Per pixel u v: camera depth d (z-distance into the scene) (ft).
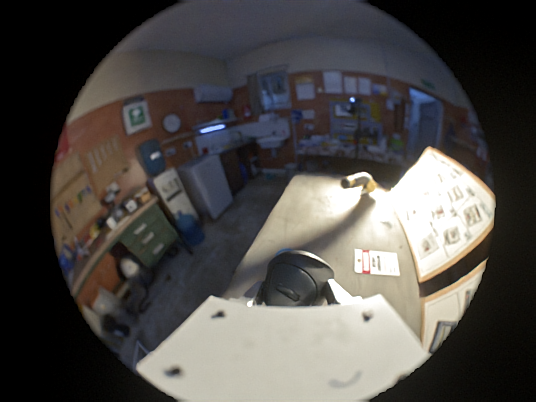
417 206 0.893
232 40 3.014
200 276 3.449
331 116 5.548
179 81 3.462
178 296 2.744
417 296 0.413
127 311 1.318
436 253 0.450
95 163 1.425
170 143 4.399
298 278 0.360
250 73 5.598
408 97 2.879
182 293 2.859
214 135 6.756
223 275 3.498
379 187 1.767
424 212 0.764
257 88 6.099
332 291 0.310
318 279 0.371
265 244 1.241
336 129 5.764
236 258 4.023
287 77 5.345
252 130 8.230
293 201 1.775
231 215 6.014
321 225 1.340
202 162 4.626
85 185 1.134
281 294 0.326
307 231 1.305
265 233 1.363
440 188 0.593
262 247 1.215
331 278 0.414
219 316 0.172
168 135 4.182
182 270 3.606
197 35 1.769
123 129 2.169
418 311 0.309
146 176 3.664
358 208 1.454
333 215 1.434
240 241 4.640
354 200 1.598
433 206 0.655
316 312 0.183
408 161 3.590
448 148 2.450
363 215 1.338
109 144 1.798
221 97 5.787
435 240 0.515
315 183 2.115
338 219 1.367
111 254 2.097
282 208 1.680
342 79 4.241
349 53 2.959
